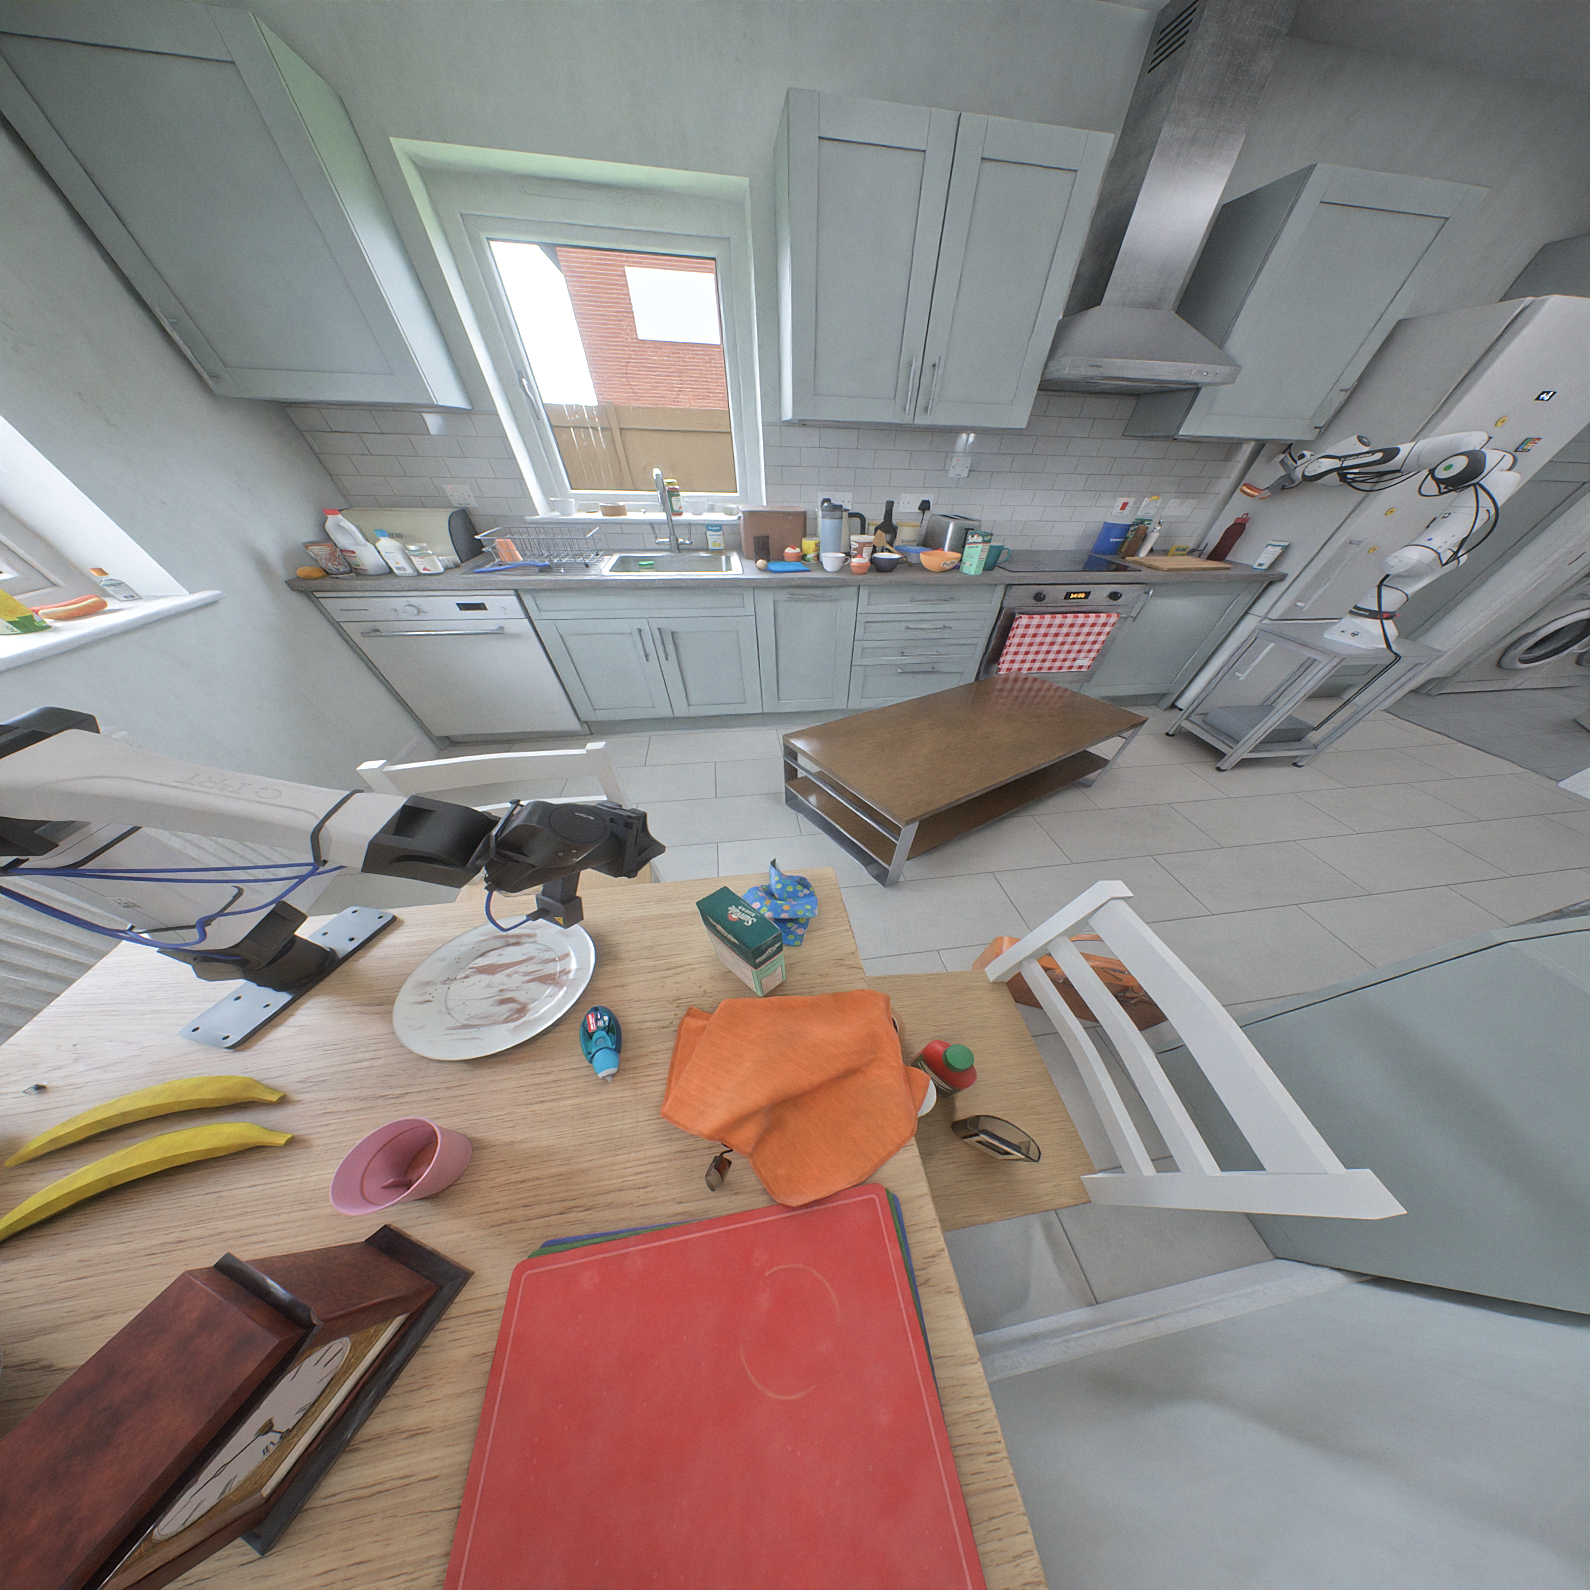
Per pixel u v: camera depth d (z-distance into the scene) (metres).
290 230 1.137
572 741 2.237
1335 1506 0.371
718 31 1.173
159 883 0.396
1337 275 1.486
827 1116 0.461
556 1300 0.349
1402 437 1.670
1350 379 1.711
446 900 1.459
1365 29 1.272
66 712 0.313
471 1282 0.366
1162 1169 0.959
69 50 0.936
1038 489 2.125
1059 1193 0.618
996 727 1.672
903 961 1.330
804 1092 0.466
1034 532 2.277
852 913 1.461
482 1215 0.398
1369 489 1.775
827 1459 0.298
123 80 0.967
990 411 1.625
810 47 1.208
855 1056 0.490
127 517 1.118
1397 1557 0.325
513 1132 0.445
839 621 1.930
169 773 0.320
